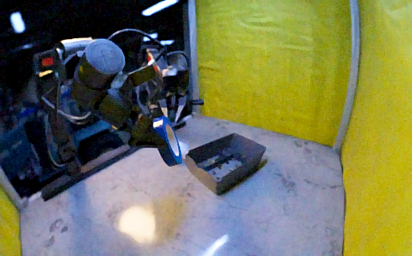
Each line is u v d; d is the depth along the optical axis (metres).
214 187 0.448
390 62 0.182
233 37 0.753
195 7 0.796
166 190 0.481
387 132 0.202
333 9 0.401
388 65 0.193
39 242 0.214
